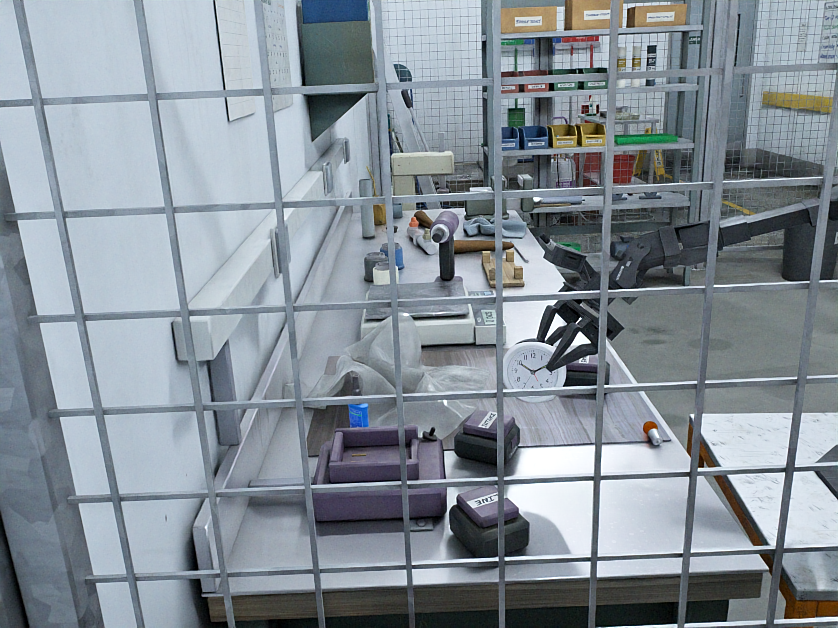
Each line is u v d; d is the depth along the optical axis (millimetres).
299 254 1832
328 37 1965
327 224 2443
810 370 3583
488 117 4558
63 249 348
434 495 987
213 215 1066
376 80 2453
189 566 891
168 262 865
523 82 330
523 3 4680
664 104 9266
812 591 891
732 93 9232
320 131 2116
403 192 3357
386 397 377
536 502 1031
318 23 1954
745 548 410
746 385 377
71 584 397
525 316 1763
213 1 1119
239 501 1005
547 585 889
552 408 1295
